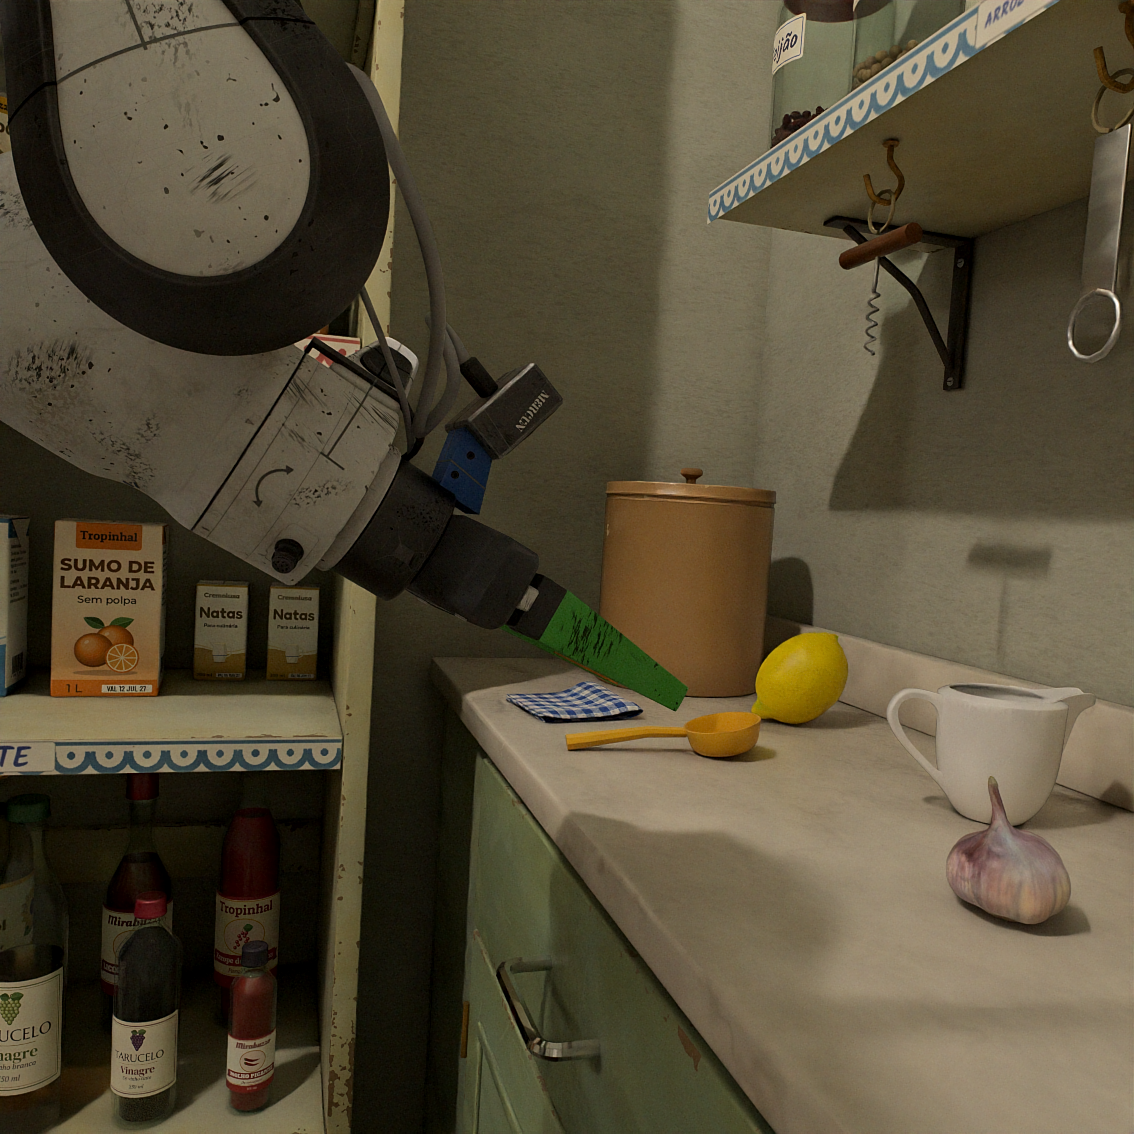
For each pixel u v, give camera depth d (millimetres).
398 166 336
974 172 720
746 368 1272
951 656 894
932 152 687
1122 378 723
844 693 1019
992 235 864
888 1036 357
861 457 1048
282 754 816
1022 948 441
